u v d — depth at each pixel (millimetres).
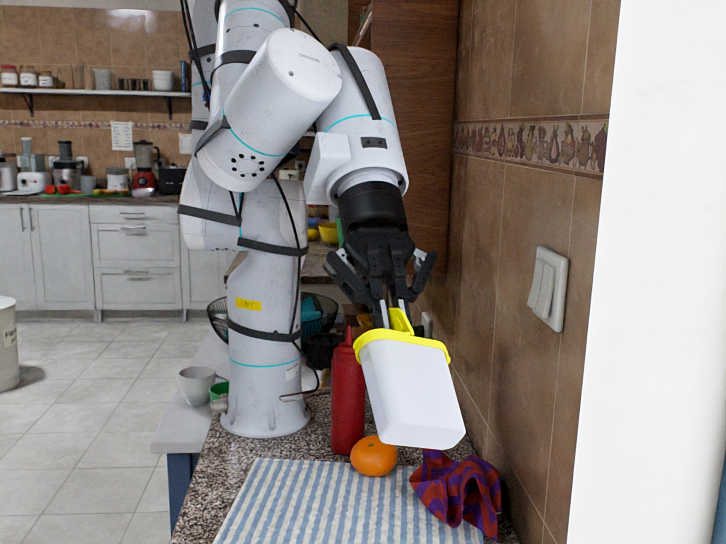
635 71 582
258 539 813
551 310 708
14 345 3445
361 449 959
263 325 1062
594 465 668
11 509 2381
